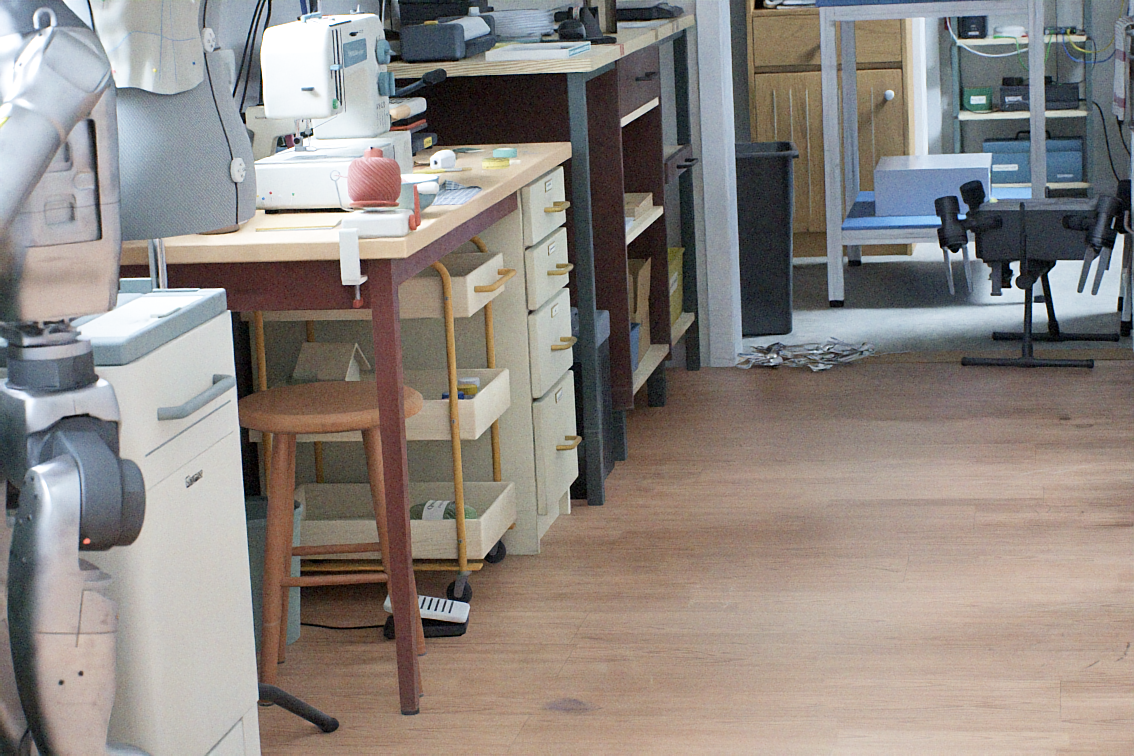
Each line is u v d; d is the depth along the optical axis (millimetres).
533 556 5071
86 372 2754
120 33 3591
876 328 7365
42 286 2675
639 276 6125
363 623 4667
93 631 2663
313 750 3991
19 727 2895
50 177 2645
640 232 6012
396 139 4565
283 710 4193
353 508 5056
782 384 6634
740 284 7309
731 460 5810
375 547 4404
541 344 5033
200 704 3379
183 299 3445
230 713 3497
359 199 3982
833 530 5155
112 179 2676
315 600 4834
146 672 3217
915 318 7494
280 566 4203
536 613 4676
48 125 2523
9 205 2489
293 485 4364
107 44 3595
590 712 4107
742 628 4521
